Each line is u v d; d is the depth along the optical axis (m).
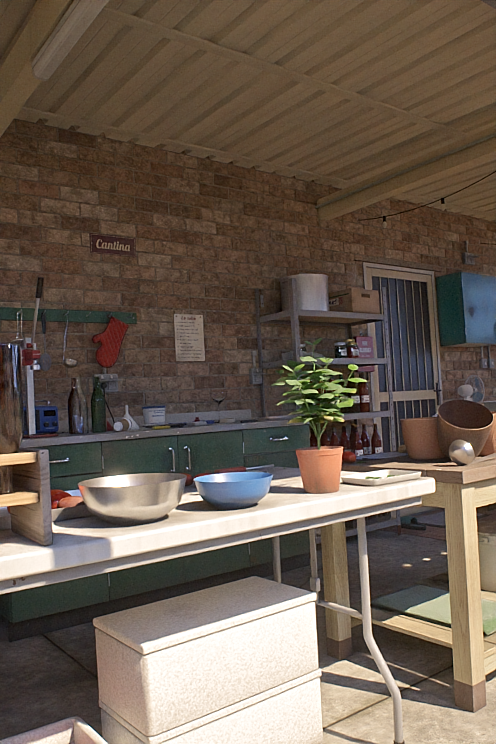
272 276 4.501
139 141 3.883
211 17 2.618
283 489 1.759
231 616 1.662
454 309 5.464
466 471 1.939
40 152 3.552
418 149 4.243
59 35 2.175
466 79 3.283
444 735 1.809
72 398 3.569
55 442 2.867
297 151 4.165
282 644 1.736
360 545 1.838
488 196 5.438
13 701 2.183
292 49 2.899
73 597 2.890
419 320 5.467
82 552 1.172
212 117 3.592
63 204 3.610
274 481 1.951
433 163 3.939
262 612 1.701
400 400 5.232
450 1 2.561
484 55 3.004
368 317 4.479
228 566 3.406
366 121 3.731
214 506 1.527
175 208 4.058
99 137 3.772
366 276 5.077
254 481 1.440
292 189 4.677
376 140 4.050
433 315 5.571
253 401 4.329
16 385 3.389
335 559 2.417
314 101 3.443
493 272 6.191
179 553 1.320
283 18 2.647
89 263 3.685
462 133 3.927
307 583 3.459
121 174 3.843
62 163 3.622
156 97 3.315
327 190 4.888
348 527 4.322
